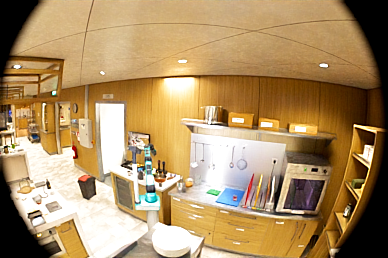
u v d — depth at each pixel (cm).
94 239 202.7
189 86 275.1
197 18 75.3
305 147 205.4
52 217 123.6
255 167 239.6
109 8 58.9
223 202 209.1
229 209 196.9
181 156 292.3
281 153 221.5
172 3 60.6
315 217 148.4
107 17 67.5
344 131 175.0
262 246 180.6
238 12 64.8
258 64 161.6
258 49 114.7
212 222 210.8
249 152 242.3
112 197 349.3
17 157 278.4
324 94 186.7
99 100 381.2
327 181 147.1
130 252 68.2
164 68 218.6
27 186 156.8
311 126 176.7
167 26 86.1
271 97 222.7
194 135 278.1
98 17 65.5
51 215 126.0
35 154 499.1
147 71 241.8
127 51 134.0
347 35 51.8
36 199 134.3
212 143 266.1
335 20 45.1
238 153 249.6
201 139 273.4
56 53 107.8
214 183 269.7
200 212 217.4
